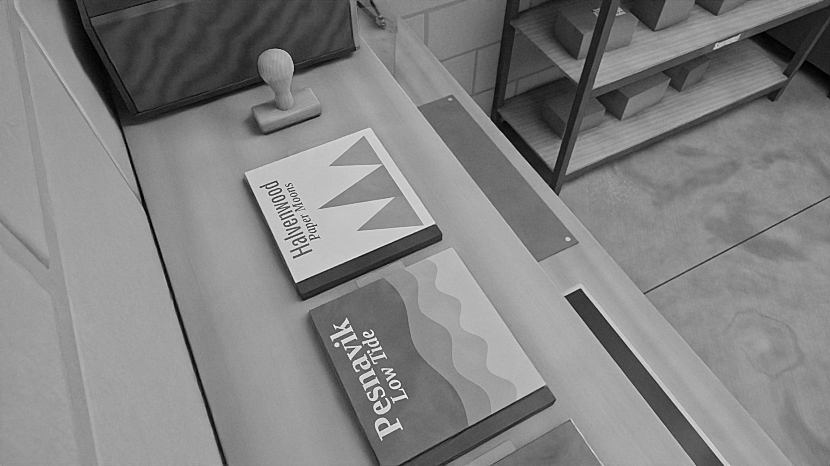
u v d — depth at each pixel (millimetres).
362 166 500
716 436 844
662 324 953
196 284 441
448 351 396
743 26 2019
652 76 2324
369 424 366
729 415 862
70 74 420
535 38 1986
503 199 1112
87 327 229
